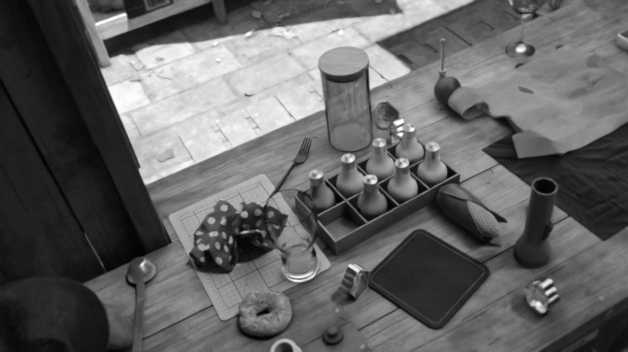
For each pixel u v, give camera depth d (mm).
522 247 1094
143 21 3448
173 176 1387
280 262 1177
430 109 1448
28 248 1158
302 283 1140
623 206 1178
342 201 1232
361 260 1161
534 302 1050
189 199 1329
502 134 1359
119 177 1100
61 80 1002
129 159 1088
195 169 1395
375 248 1177
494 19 3328
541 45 1576
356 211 1194
